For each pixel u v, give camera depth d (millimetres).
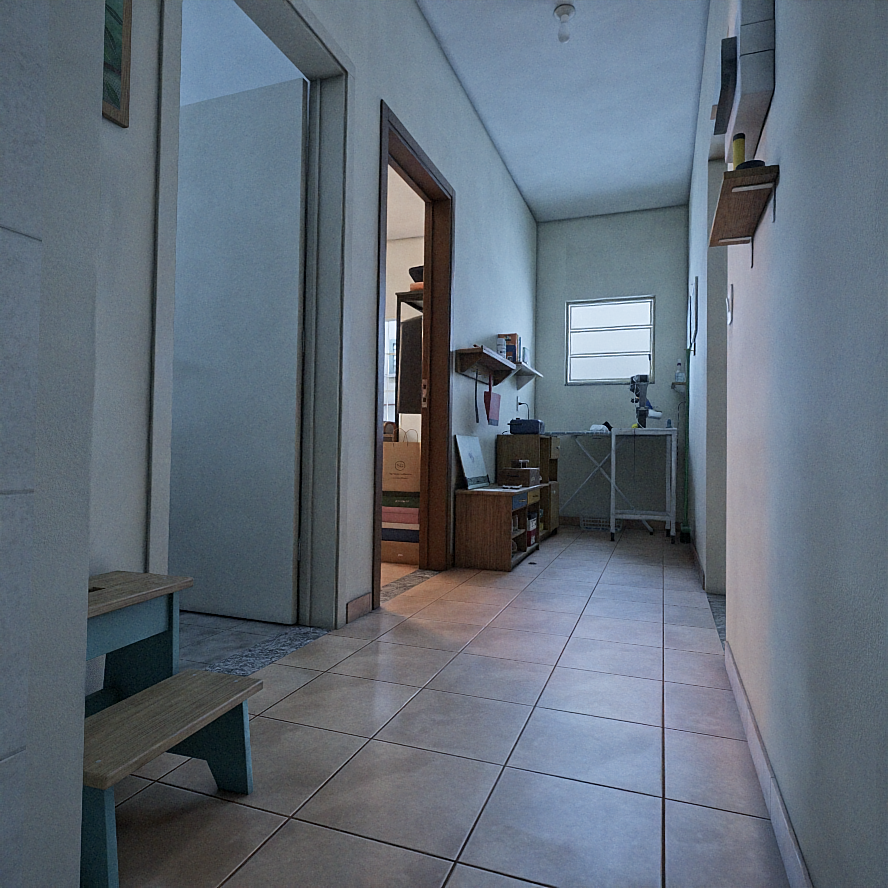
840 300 719
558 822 1086
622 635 2207
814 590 833
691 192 4705
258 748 1337
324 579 2234
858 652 645
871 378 610
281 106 2309
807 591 873
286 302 2276
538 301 5684
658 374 5292
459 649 2024
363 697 1621
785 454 1036
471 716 1515
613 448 4582
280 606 2248
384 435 5820
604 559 3776
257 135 2344
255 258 2332
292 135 2287
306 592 2259
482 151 3992
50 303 722
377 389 2524
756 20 1171
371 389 2494
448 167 3366
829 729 754
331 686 1692
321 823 1073
